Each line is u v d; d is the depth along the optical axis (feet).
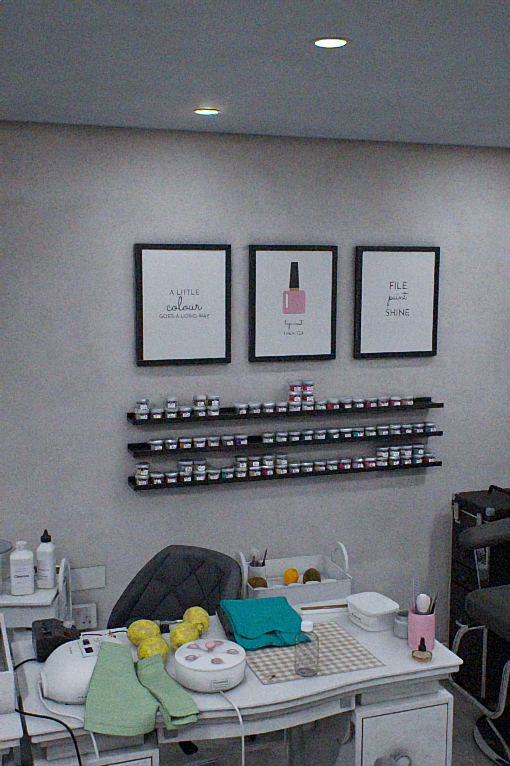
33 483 11.010
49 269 10.760
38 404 10.912
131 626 8.107
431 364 12.663
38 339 10.818
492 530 11.401
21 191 10.545
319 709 7.485
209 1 5.616
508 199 12.750
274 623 8.446
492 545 11.418
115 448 11.297
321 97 8.840
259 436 11.895
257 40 6.590
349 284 12.091
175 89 8.461
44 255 10.721
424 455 12.505
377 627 8.485
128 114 9.898
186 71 7.665
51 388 10.941
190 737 7.147
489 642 12.004
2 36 6.513
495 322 12.929
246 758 10.889
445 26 6.190
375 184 12.038
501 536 11.391
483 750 11.014
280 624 8.431
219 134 11.247
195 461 11.377
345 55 7.055
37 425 10.939
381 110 9.579
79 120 10.333
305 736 8.781
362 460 12.131
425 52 6.950
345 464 12.050
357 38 6.523
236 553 11.447
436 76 7.837
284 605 8.791
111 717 6.848
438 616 13.222
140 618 10.281
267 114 9.859
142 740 7.139
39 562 9.862
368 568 12.729
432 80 8.008
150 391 11.357
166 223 11.162
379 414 12.486
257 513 12.054
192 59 7.213
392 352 12.342
